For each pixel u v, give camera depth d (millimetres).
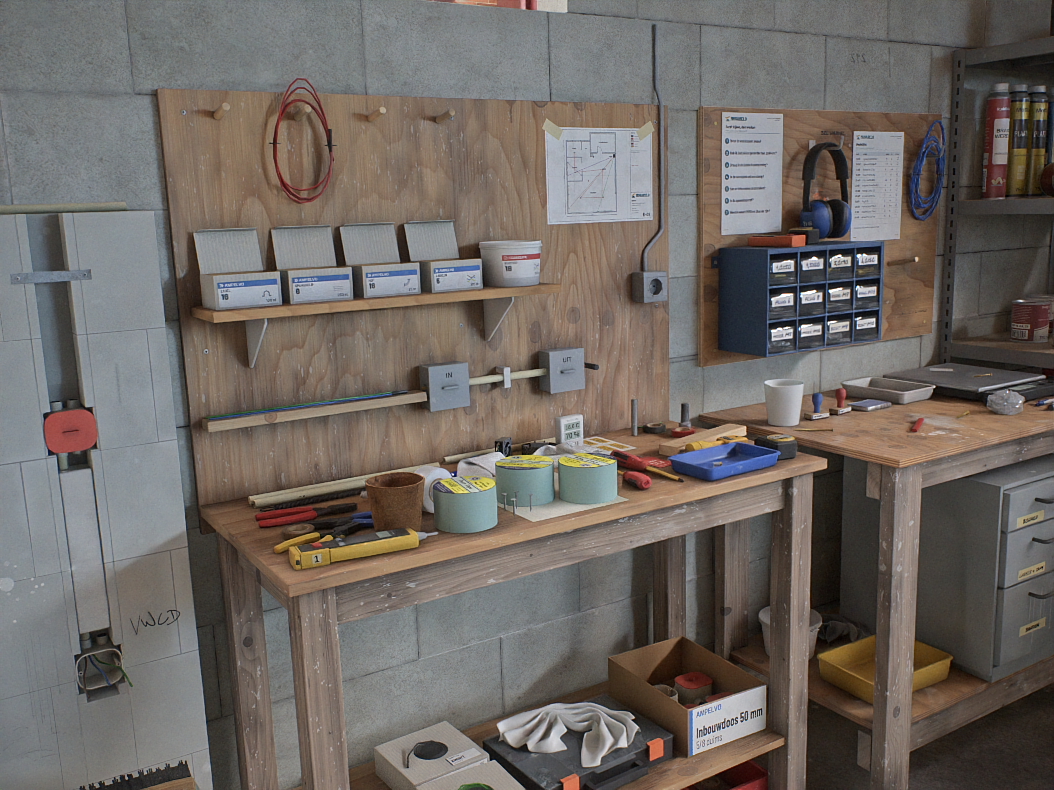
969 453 2289
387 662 2181
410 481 1707
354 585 1576
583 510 1776
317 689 1544
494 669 2339
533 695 2412
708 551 2659
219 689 1985
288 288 1821
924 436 2238
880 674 2198
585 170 2251
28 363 1624
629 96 2309
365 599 1590
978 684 2426
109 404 1701
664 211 2390
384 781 2051
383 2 1961
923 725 2347
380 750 2060
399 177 2013
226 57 1817
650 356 2432
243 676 1899
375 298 1876
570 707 2161
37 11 1646
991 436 2217
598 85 2259
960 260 3061
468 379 2110
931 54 2852
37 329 1624
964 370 2810
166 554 1789
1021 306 2969
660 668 2425
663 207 2374
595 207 2280
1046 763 2469
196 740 1870
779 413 2374
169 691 1828
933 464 2222
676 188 2423
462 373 2100
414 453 2122
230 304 1756
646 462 2017
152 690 1811
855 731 2645
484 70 2100
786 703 2159
